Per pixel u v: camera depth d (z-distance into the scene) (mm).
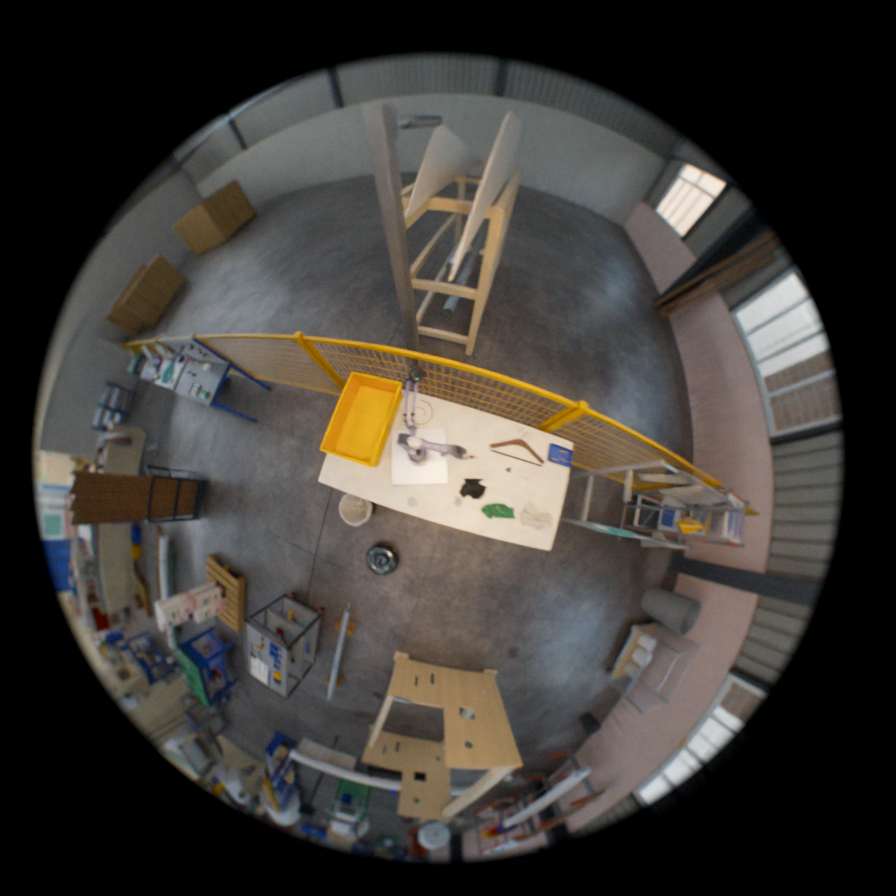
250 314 2619
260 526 2063
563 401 1034
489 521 1345
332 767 841
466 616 1933
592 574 1981
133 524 1932
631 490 2133
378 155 318
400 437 936
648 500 1972
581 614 1898
